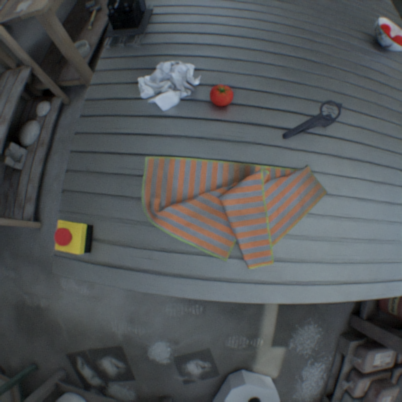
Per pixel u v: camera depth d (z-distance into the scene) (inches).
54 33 35.09
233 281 18.93
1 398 35.93
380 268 18.22
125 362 48.54
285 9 23.72
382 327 36.83
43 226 54.30
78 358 48.51
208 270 18.66
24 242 53.66
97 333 49.82
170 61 19.95
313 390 45.87
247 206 19.12
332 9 23.83
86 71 51.00
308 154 20.09
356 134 20.41
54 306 50.88
